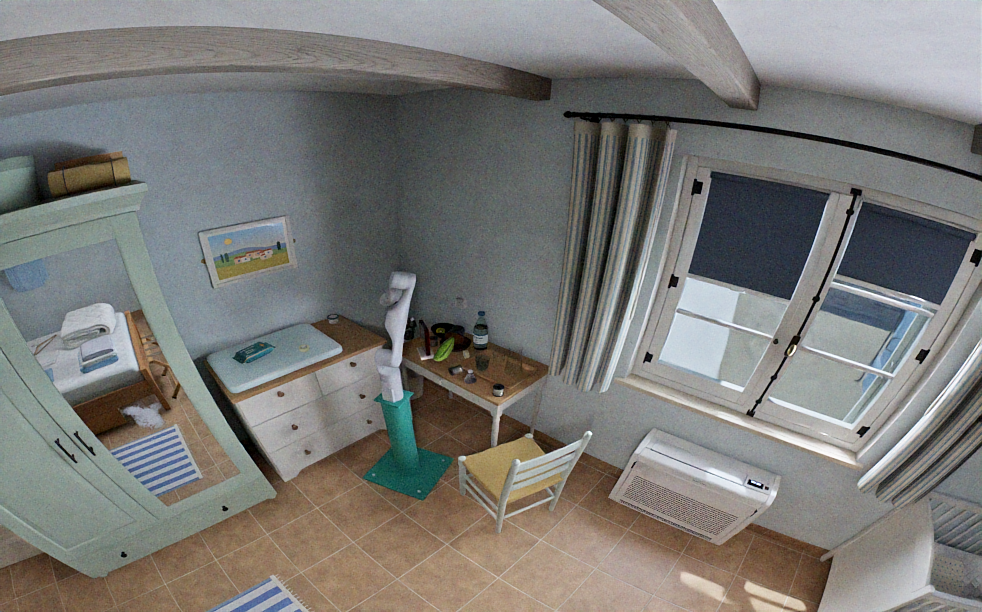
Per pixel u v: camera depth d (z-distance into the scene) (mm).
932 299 914
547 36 823
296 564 1450
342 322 2319
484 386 1951
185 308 1661
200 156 1429
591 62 1083
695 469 1569
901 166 810
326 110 1783
